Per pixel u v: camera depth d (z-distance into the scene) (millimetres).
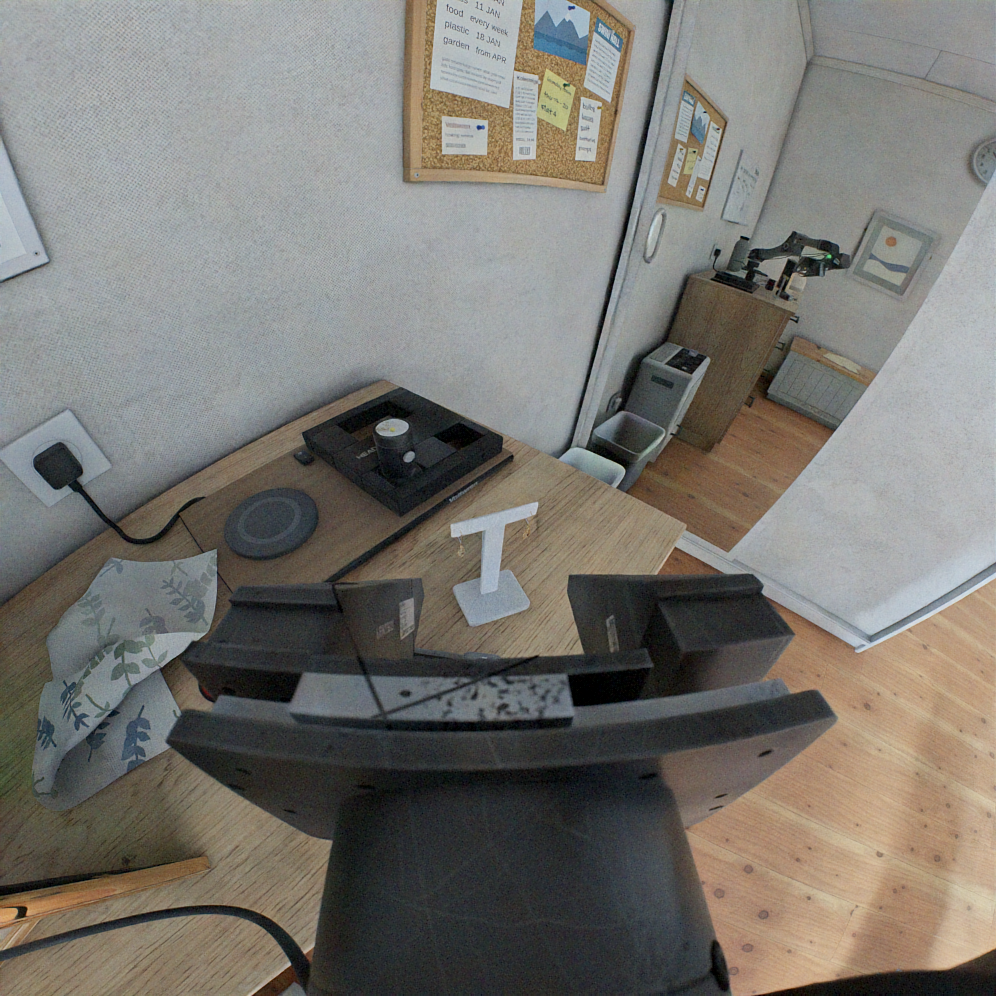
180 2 90
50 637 207
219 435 408
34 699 190
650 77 481
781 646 65
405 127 309
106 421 287
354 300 444
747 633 65
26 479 234
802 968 408
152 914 66
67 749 154
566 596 320
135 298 248
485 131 374
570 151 503
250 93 186
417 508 355
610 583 106
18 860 102
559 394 1110
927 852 565
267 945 118
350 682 54
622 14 309
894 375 648
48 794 133
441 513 373
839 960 400
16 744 160
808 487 963
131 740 192
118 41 88
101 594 253
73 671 209
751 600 74
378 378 562
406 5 185
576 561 345
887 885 526
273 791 51
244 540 306
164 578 291
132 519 334
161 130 164
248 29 137
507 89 339
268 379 420
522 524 371
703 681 69
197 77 147
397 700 51
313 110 236
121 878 88
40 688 198
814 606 1164
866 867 584
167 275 258
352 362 506
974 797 649
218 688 59
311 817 60
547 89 373
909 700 956
